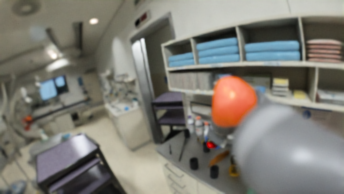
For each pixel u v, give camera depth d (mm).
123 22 2118
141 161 2087
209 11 851
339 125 277
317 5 254
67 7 1382
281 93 464
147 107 2391
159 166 1911
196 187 750
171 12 1160
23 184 866
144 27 1622
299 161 69
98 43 4346
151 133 2517
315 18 235
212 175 647
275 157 92
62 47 3153
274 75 626
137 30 1792
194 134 1202
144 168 1902
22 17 879
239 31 548
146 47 4408
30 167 1641
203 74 853
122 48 2473
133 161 2106
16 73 2979
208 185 616
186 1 974
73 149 923
